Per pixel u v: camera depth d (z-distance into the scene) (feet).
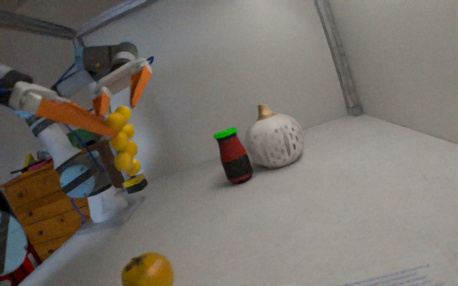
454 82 1.475
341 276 1.008
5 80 1.184
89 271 1.782
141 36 3.548
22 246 1.162
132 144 1.508
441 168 1.441
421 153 1.727
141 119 3.858
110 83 1.917
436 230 1.010
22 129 7.175
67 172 2.179
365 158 2.026
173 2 3.399
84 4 6.219
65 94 2.448
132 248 1.940
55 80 6.764
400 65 2.075
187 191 2.847
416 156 1.717
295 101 3.634
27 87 1.143
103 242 2.239
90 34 3.579
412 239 1.029
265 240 1.474
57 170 2.215
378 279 0.913
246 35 3.455
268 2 3.317
